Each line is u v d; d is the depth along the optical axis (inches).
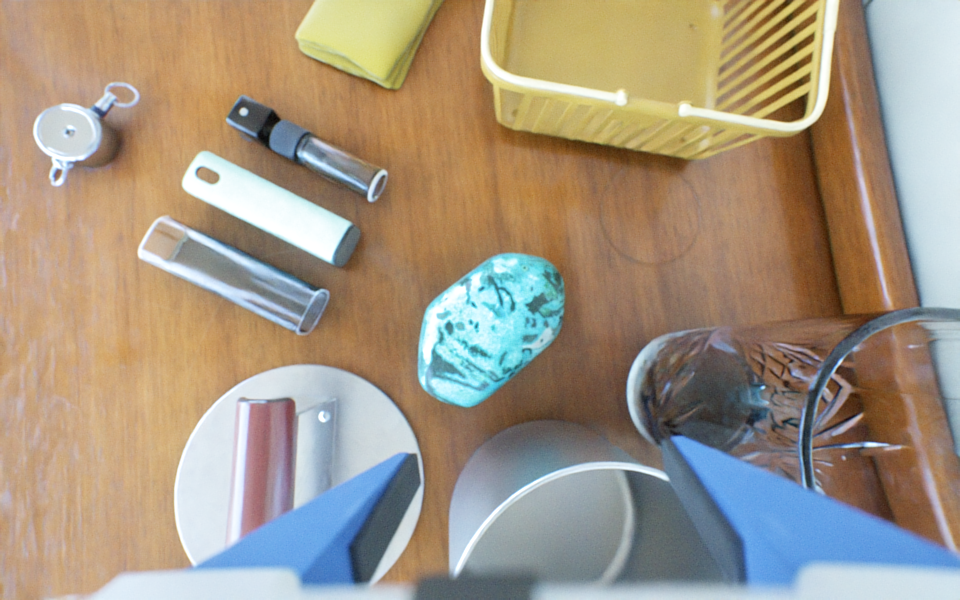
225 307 10.17
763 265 11.29
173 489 9.73
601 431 10.57
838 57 10.65
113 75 10.48
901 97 10.19
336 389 10.09
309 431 9.90
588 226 11.03
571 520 10.30
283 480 7.48
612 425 10.61
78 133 9.69
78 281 9.98
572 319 10.77
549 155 11.12
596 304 10.86
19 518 9.47
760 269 11.28
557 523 10.27
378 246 10.58
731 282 11.18
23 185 10.09
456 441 10.29
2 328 9.78
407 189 10.76
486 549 10.09
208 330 10.10
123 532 9.58
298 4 10.99
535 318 8.04
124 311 10.00
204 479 9.69
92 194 10.18
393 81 10.78
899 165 10.34
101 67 10.47
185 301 10.12
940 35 9.45
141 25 10.64
